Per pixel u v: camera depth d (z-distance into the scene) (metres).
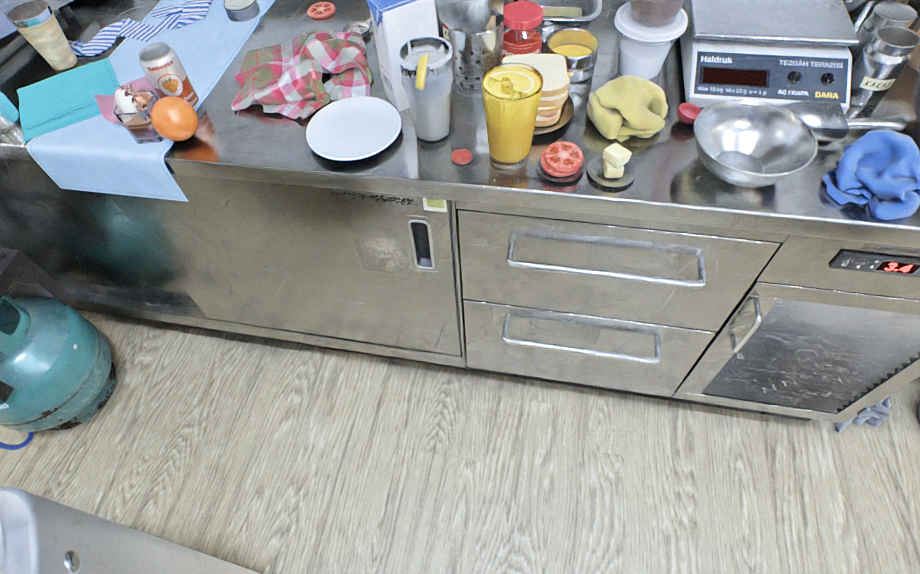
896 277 0.857
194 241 1.213
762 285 0.940
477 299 1.169
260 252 1.195
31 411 1.417
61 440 1.584
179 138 0.924
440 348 1.404
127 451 1.549
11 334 1.347
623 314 1.103
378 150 0.882
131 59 1.134
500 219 0.940
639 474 1.402
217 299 1.435
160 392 1.649
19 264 1.310
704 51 0.884
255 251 1.196
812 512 1.317
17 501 0.593
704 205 0.784
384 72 0.929
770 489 1.355
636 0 0.862
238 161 0.919
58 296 1.431
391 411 1.557
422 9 0.837
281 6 1.212
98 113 1.028
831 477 1.360
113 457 1.541
